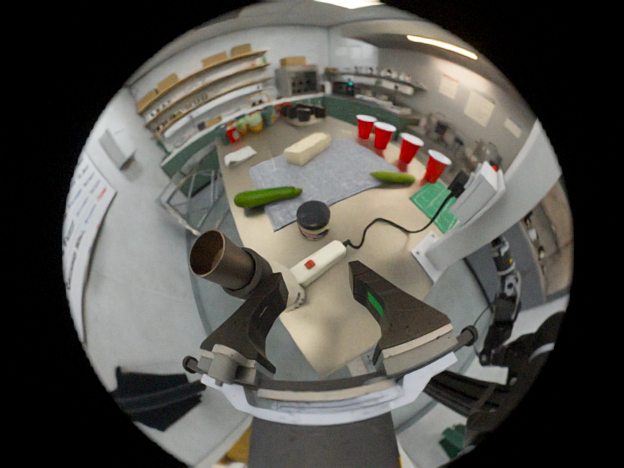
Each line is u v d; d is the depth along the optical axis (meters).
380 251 0.324
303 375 0.865
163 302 0.635
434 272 0.288
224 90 0.913
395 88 0.879
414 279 0.291
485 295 0.928
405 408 0.600
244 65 0.686
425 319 0.055
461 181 0.133
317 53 0.908
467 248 0.184
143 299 0.448
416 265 0.304
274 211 0.381
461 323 0.890
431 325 0.050
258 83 1.175
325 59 1.072
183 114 0.838
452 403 0.074
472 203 0.119
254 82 1.084
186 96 0.654
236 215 0.391
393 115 1.045
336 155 0.490
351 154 0.493
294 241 0.345
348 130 0.623
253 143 0.612
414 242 0.330
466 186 0.119
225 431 0.245
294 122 0.723
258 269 0.113
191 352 0.617
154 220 0.827
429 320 0.053
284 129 0.668
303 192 0.406
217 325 1.035
